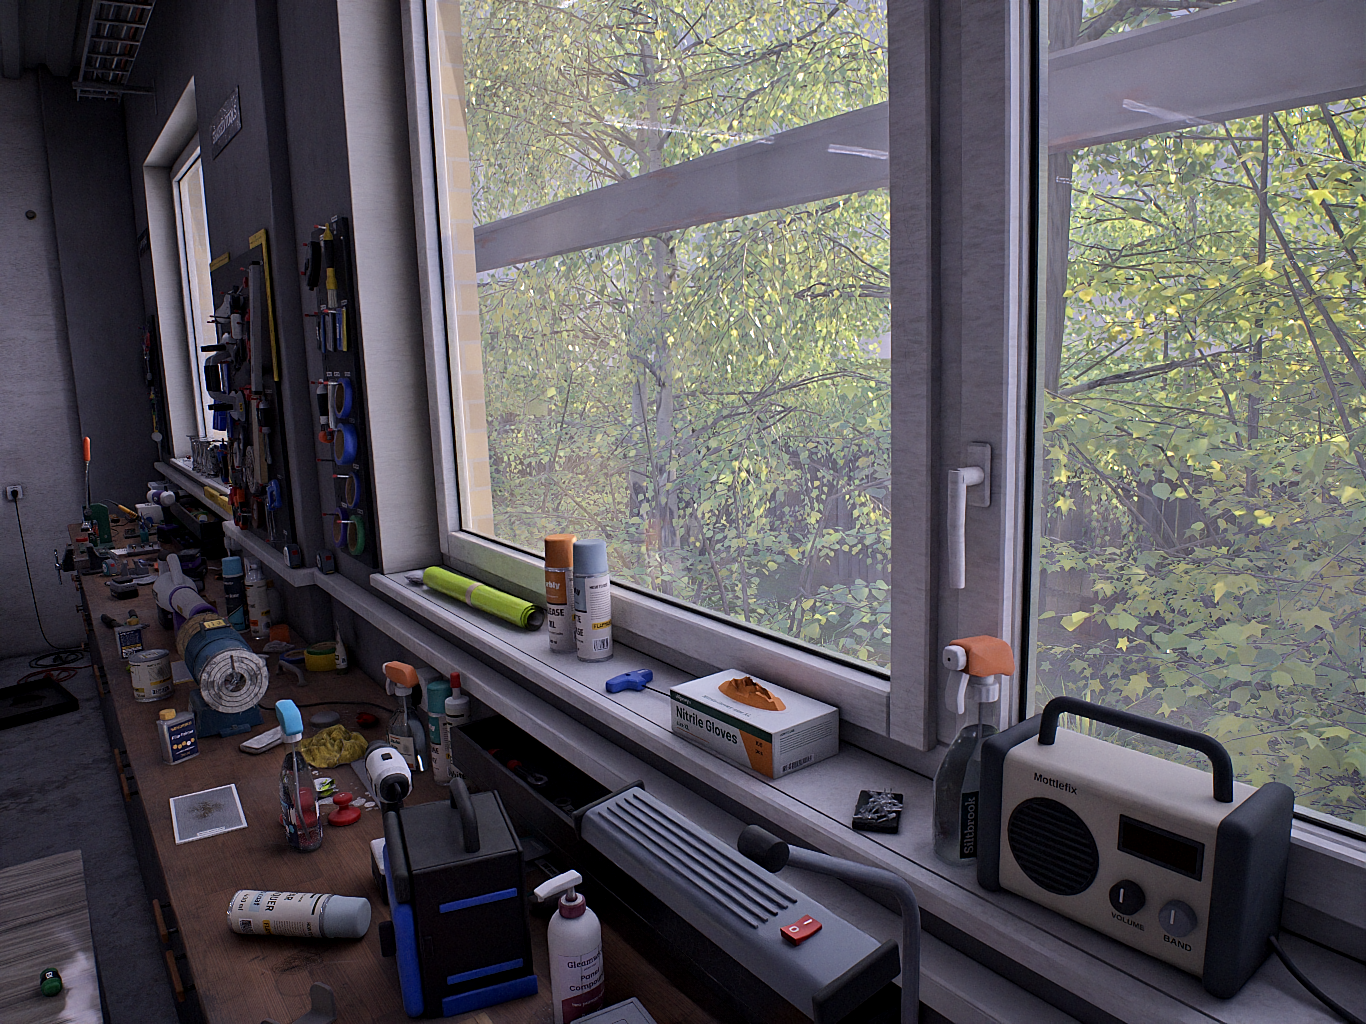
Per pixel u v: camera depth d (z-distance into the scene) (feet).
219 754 7.074
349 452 7.830
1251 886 2.420
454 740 5.922
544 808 4.912
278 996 4.305
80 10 15.677
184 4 12.475
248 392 10.013
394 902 4.062
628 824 2.548
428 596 7.171
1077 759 2.870
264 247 9.039
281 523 9.925
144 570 13.239
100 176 19.405
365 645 8.735
